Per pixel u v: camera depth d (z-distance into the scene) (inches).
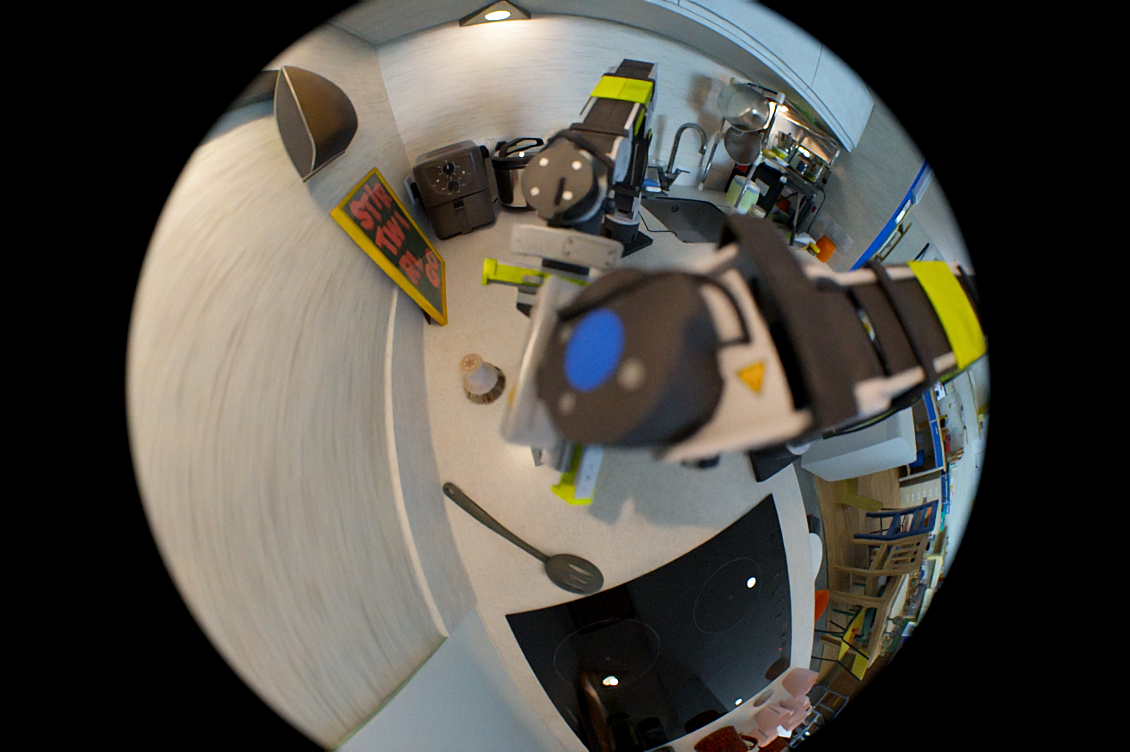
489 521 12.57
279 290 4.30
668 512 12.90
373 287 11.68
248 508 2.00
